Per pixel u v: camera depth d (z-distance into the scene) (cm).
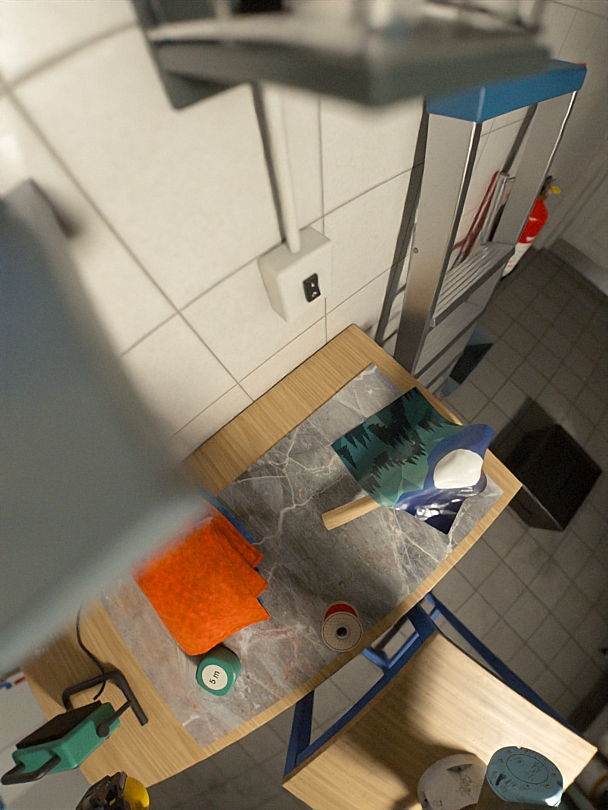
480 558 114.3
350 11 6.3
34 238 8.1
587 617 96.7
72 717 28.0
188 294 25.4
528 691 42.7
